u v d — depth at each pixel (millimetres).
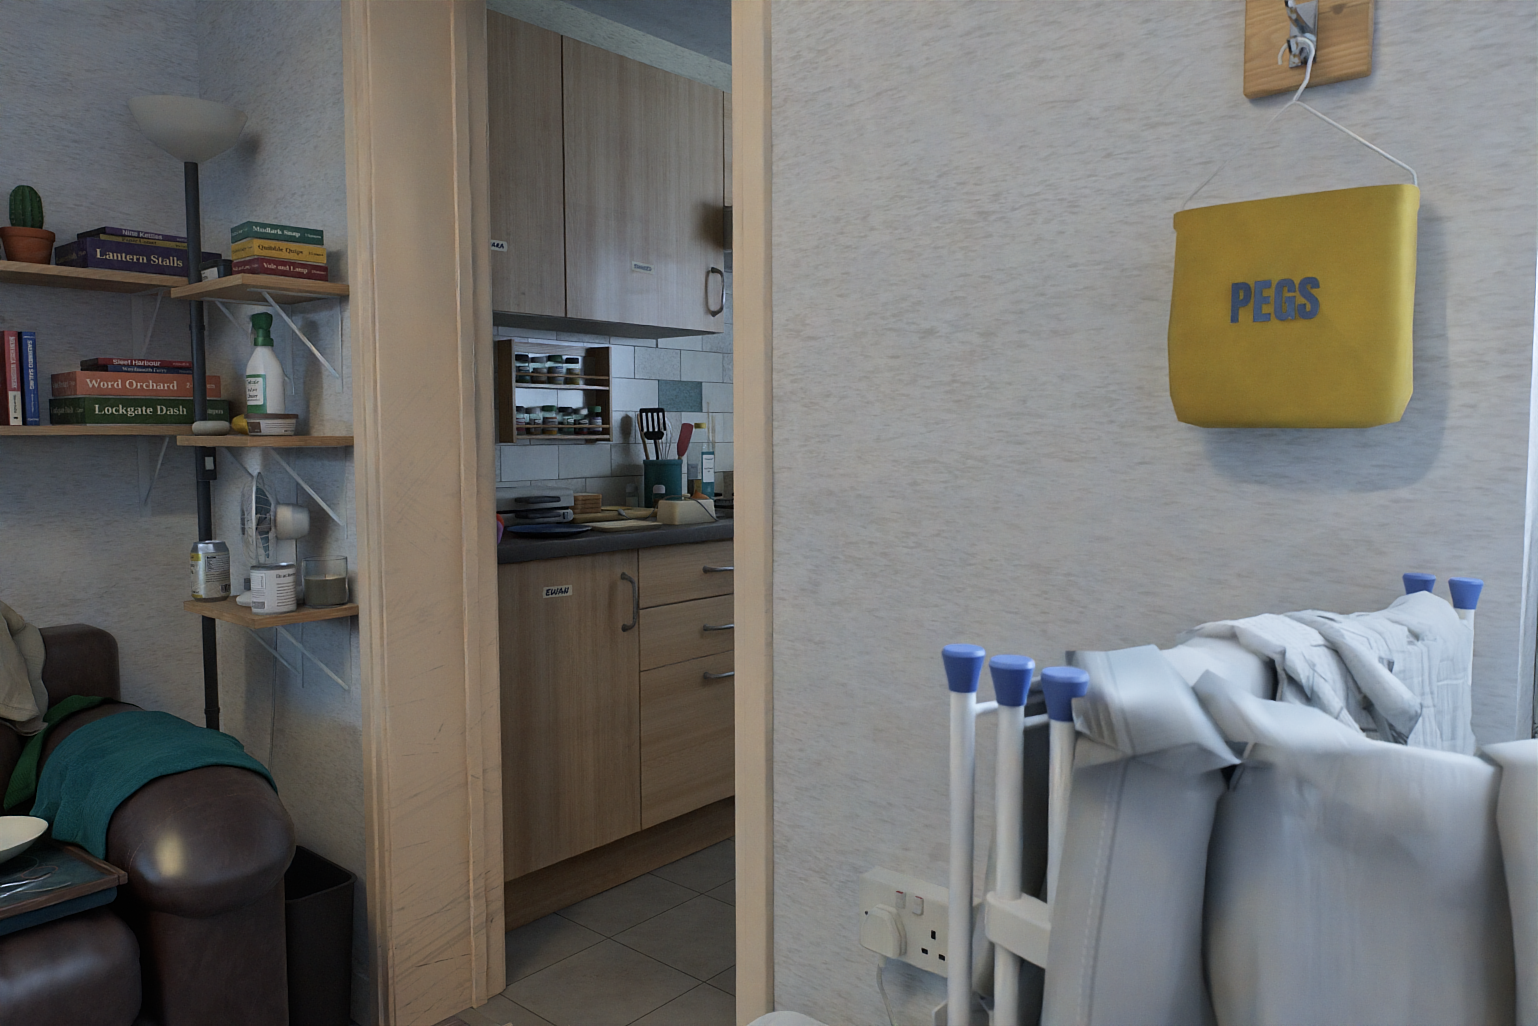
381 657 1984
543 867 2471
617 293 2913
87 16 2205
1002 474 1143
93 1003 1482
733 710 2946
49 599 2199
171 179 2339
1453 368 873
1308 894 477
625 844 2747
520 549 2345
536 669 2431
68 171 2192
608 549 2537
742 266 1351
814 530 1313
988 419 1150
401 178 1966
